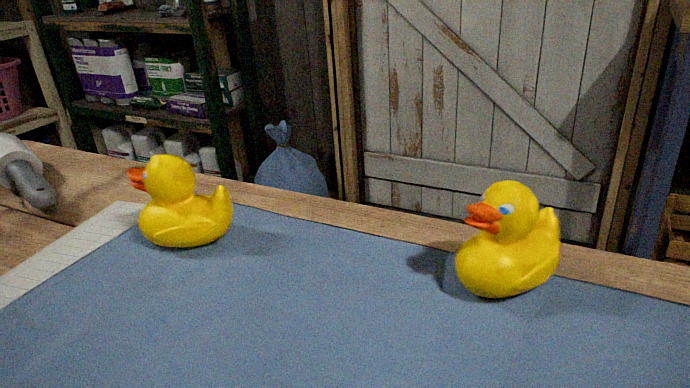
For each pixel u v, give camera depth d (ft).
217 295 1.324
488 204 1.163
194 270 1.429
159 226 1.463
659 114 4.666
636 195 5.277
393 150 6.972
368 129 7.005
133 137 7.904
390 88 6.561
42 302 1.342
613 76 5.294
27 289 1.409
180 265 1.457
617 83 5.307
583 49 5.310
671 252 4.402
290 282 1.360
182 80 7.257
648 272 1.311
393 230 1.574
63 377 1.102
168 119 6.938
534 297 1.243
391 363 1.083
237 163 7.505
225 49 7.428
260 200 1.813
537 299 1.236
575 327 1.143
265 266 1.428
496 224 1.151
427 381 1.033
